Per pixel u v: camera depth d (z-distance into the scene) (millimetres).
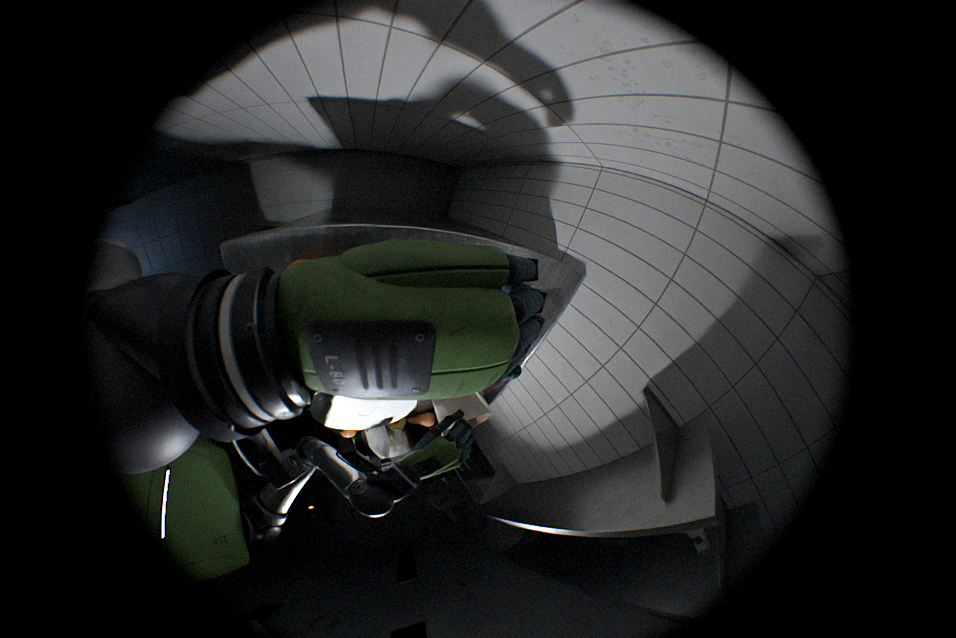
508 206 539
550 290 454
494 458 804
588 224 334
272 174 266
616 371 334
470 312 60
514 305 73
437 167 705
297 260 148
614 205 258
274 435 1468
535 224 469
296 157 286
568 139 187
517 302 74
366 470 2764
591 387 393
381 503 149
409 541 1613
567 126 142
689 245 145
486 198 624
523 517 282
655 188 155
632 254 265
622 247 280
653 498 85
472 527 1422
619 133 91
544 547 292
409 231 227
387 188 690
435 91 102
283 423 1433
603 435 348
